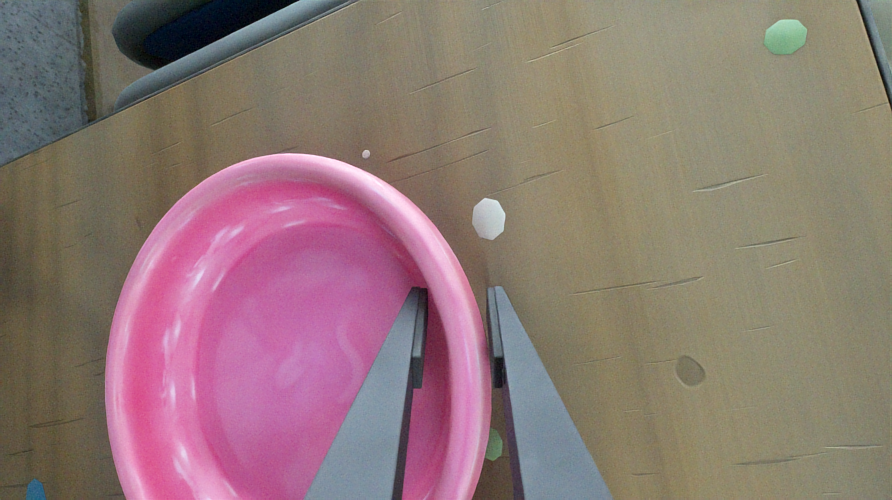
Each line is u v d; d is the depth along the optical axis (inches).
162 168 8.42
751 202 5.25
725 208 5.33
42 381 9.12
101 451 8.44
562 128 6.03
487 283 6.22
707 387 5.27
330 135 7.24
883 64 4.98
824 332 4.94
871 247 4.85
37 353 9.23
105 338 8.61
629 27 5.83
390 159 6.85
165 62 17.21
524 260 6.07
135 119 8.75
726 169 5.36
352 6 7.26
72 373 8.85
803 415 4.95
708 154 5.43
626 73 5.80
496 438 6.02
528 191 6.12
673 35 5.65
